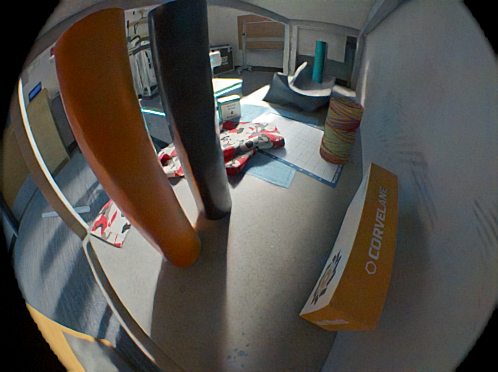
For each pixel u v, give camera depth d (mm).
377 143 430
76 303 212
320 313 117
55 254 296
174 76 126
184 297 189
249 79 2115
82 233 232
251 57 2531
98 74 53
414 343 51
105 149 81
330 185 342
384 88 408
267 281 214
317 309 118
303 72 879
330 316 108
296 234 267
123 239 239
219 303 189
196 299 189
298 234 267
